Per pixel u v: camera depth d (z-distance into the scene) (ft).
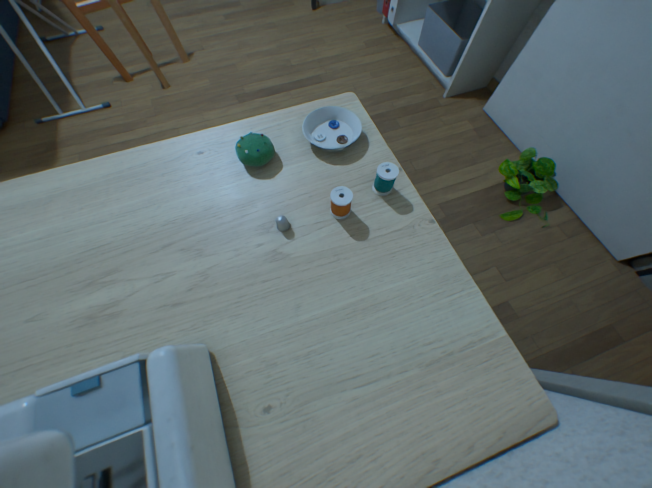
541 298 3.404
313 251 1.134
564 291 3.438
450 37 4.314
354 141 1.317
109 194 1.255
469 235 3.765
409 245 1.143
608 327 3.257
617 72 2.919
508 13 3.735
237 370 0.951
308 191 1.257
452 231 3.792
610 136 3.175
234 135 1.400
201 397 0.787
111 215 1.210
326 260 1.117
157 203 1.234
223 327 1.011
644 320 3.288
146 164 1.326
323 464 0.842
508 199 4.002
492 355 0.967
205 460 0.696
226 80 5.109
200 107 4.818
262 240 1.156
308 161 1.328
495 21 3.779
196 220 1.197
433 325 1.010
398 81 5.073
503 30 3.970
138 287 1.075
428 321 1.016
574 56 3.227
